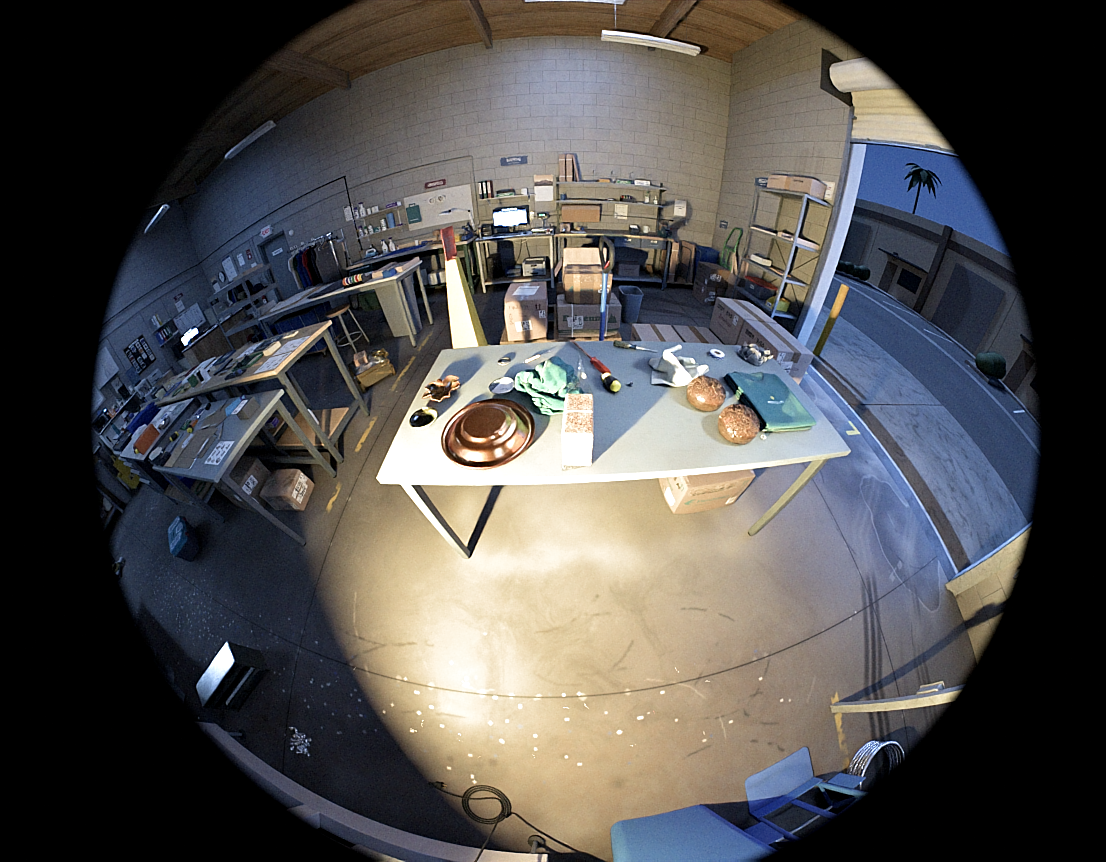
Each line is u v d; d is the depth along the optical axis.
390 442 1.927
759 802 0.373
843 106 0.885
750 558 1.271
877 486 1.474
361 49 1.163
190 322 2.981
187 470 0.707
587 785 0.576
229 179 1.965
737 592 1.150
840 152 1.245
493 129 2.879
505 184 3.559
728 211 3.511
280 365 1.155
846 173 1.296
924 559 0.955
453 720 0.763
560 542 1.413
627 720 0.784
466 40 1.666
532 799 0.525
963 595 0.584
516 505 1.574
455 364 1.176
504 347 1.267
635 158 3.287
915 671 0.500
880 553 1.106
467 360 1.196
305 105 1.702
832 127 1.156
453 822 0.399
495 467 0.770
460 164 3.230
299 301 2.430
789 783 0.394
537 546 1.397
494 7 1.109
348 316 4.205
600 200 3.630
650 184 3.591
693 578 1.234
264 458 1.515
